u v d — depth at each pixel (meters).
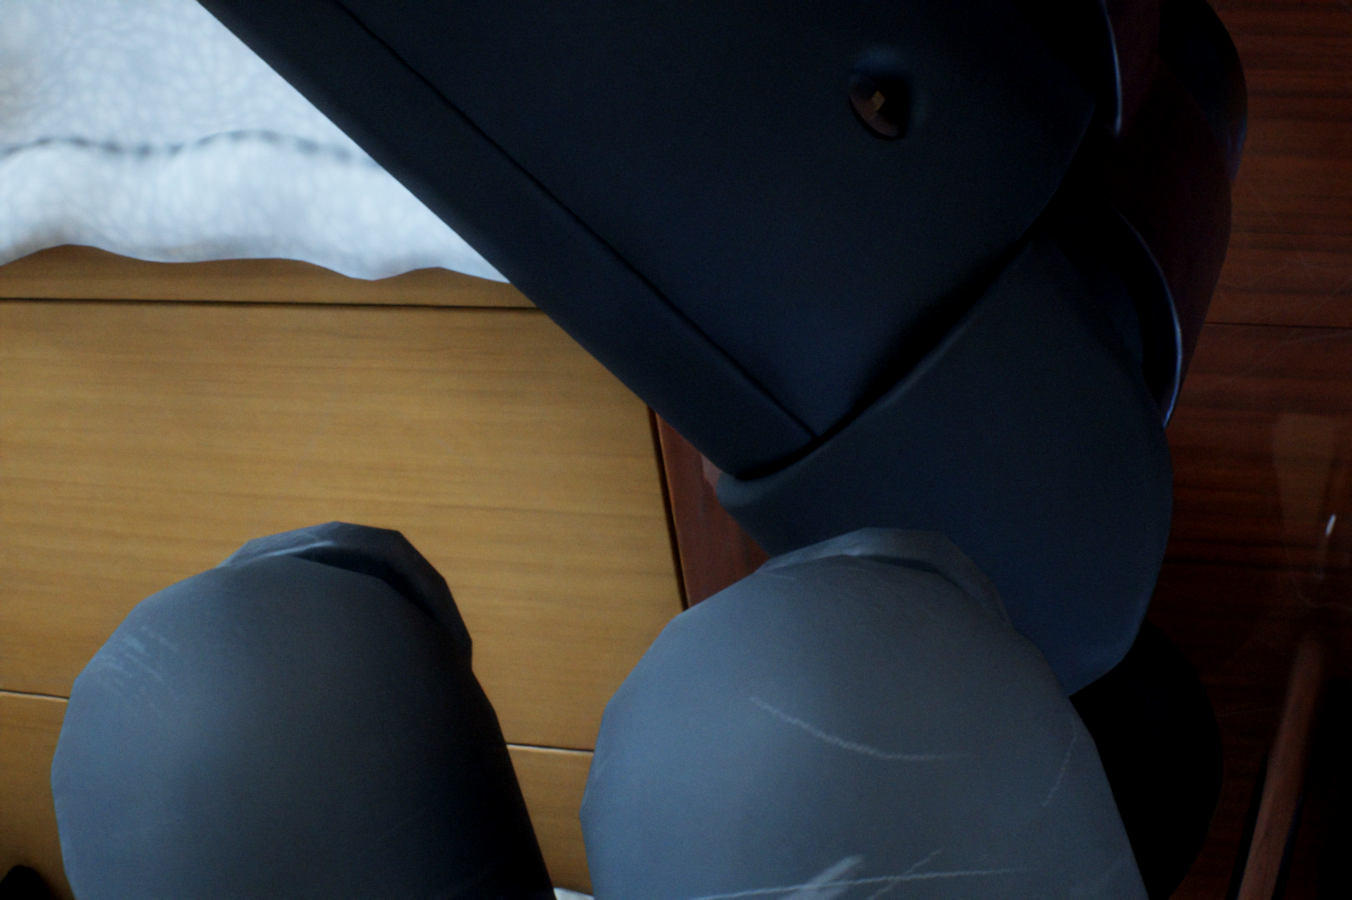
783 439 0.130
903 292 0.127
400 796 0.098
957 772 0.085
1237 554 0.268
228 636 0.099
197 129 0.324
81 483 0.372
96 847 0.099
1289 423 0.258
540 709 0.365
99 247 0.334
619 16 0.122
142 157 0.329
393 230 0.317
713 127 0.124
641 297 0.127
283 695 0.098
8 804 0.415
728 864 0.085
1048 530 0.128
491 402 0.340
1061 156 0.133
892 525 0.129
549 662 0.360
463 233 0.131
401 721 0.099
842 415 0.128
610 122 0.123
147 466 0.366
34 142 0.331
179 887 0.097
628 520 0.343
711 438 0.133
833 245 0.126
